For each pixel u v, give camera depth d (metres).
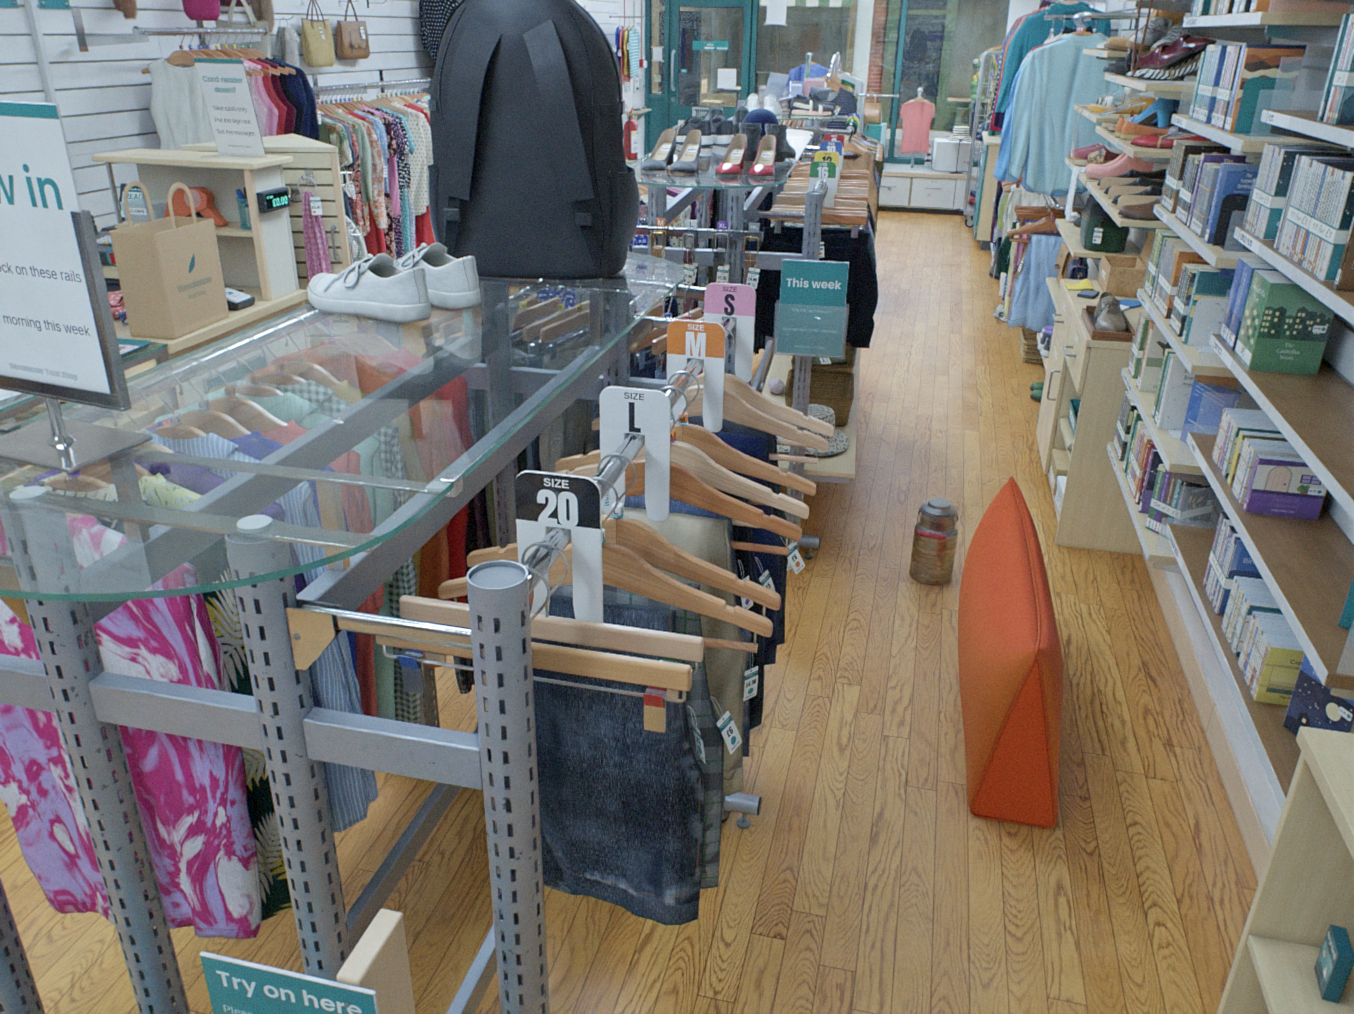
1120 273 4.228
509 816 1.050
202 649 1.406
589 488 1.095
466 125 1.830
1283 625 2.074
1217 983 2.141
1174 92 3.394
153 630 1.411
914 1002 2.087
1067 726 2.930
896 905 2.318
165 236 2.941
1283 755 1.897
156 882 1.287
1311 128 2.037
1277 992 1.548
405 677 1.125
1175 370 2.928
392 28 6.543
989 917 2.291
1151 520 3.000
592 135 1.861
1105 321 3.671
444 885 2.349
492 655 0.971
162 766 1.514
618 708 1.340
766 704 3.001
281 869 1.672
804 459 1.866
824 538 3.991
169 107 4.474
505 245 1.939
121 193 4.118
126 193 2.971
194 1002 2.058
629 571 1.281
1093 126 5.250
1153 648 3.312
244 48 4.943
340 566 1.162
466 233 1.943
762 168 3.381
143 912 1.273
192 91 4.423
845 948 2.207
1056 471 4.115
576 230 1.921
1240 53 2.607
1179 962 2.188
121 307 3.212
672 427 1.502
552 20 1.782
